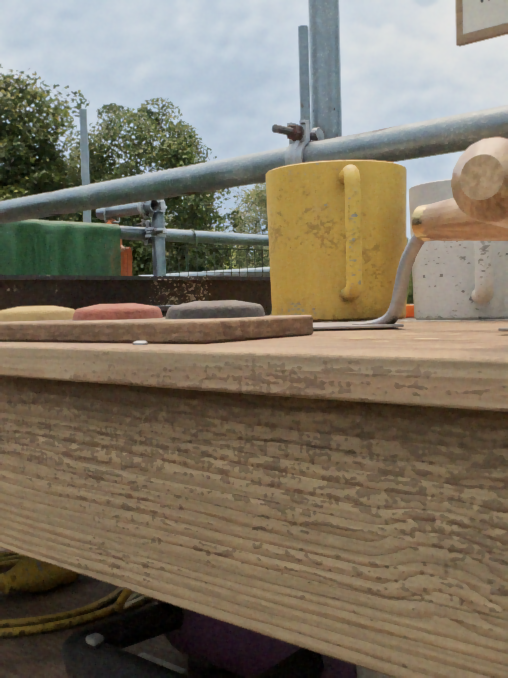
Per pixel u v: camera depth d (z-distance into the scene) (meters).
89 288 0.786
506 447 0.286
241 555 0.375
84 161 5.141
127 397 0.423
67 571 0.973
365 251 0.774
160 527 0.411
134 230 3.056
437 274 0.705
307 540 0.348
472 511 0.296
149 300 0.845
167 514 0.407
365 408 0.325
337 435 0.335
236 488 0.375
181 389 0.395
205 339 0.419
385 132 1.140
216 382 0.357
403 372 0.294
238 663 0.674
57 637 0.834
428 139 1.092
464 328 0.533
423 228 0.515
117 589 0.944
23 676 0.747
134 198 1.509
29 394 0.483
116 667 0.588
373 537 0.326
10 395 0.497
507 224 0.306
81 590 0.970
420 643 0.314
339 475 0.335
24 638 0.833
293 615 0.356
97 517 0.446
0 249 2.628
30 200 1.721
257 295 0.966
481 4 0.868
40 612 0.904
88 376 0.418
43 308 0.580
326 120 1.275
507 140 0.292
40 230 2.750
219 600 0.386
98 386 0.439
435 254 0.705
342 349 0.341
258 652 0.654
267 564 0.364
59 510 0.469
